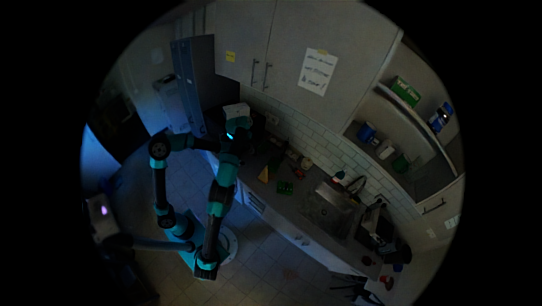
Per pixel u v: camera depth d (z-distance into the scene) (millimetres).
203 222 1523
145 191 1501
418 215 661
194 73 686
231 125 617
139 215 1286
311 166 1187
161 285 895
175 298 863
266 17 336
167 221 587
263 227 1652
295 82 530
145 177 1615
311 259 1501
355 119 685
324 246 811
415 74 270
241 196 1457
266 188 986
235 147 548
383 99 490
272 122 1165
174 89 1435
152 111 1698
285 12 285
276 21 337
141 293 609
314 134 1002
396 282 741
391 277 773
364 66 304
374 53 244
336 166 1053
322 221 1089
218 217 503
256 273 1310
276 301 1133
